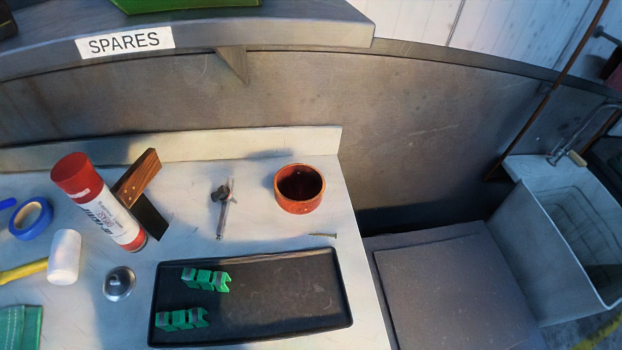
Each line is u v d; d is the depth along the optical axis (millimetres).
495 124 676
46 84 386
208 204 516
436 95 571
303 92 523
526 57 504
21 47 111
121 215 360
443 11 415
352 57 475
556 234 577
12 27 132
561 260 555
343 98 548
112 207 337
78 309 327
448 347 517
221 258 421
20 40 122
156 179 548
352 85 525
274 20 140
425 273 659
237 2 154
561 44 476
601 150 865
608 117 731
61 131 476
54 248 342
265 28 143
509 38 464
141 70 422
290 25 143
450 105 600
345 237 490
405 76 522
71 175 261
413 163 761
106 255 405
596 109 594
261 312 375
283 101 533
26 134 455
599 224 744
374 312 391
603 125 733
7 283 318
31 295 319
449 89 561
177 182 548
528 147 795
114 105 463
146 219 406
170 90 467
